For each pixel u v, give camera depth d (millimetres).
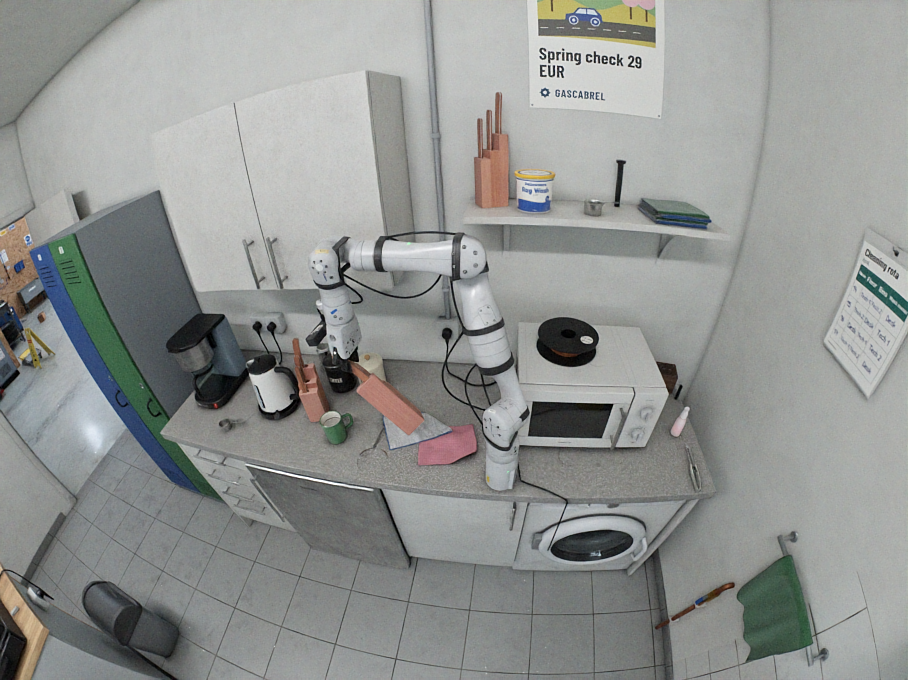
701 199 1006
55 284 1007
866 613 277
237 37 869
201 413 1337
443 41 866
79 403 2610
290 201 919
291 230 971
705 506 1167
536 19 789
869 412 462
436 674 1172
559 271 1253
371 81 741
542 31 808
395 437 1232
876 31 222
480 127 927
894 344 393
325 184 881
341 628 1347
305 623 1351
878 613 242
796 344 765
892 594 230
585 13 751
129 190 1254
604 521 1144
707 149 908
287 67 940
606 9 730
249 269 1069
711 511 1115
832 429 583
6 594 396
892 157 334
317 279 785
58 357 3365
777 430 818
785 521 690
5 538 939
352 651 1253
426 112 1003
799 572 561
